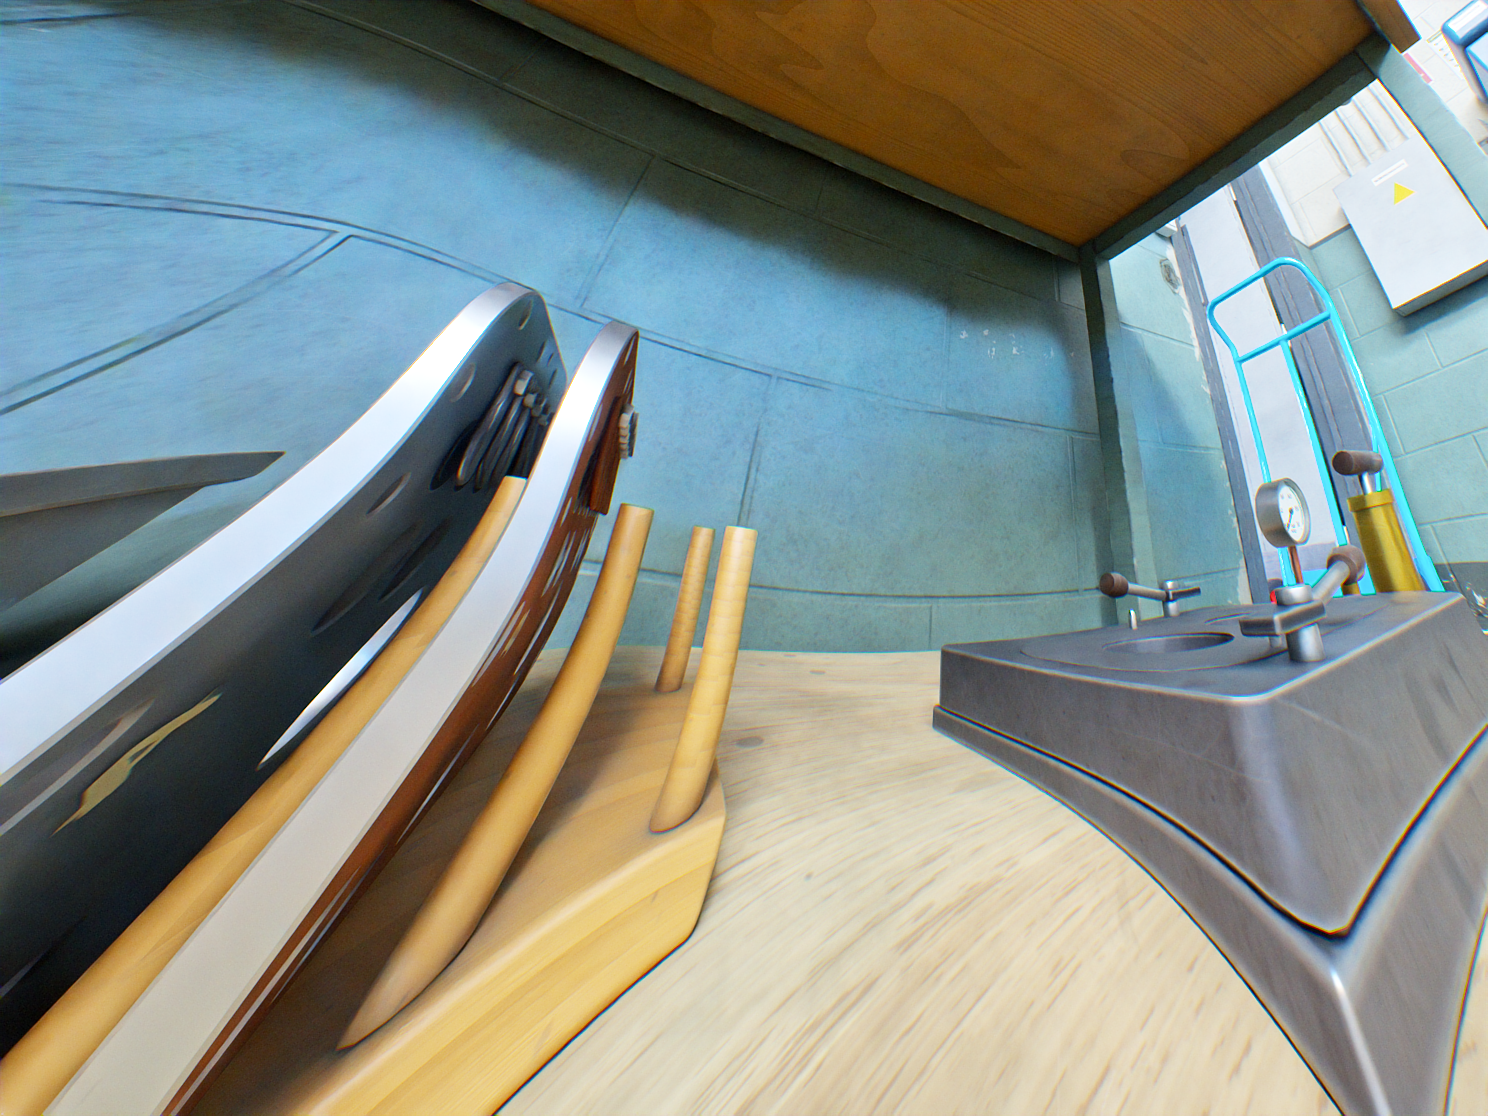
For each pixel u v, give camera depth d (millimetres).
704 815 120
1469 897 124
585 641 125
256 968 80
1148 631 261
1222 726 119
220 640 87
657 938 108
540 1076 100
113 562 273
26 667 78
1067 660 193
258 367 316
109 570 272
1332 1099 94
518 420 177
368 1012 98
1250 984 102
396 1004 98
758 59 667
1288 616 148
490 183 483
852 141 787
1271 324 1901
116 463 205
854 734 198
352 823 83
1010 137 782
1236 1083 92
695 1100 92
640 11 601
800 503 511
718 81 694
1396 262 1694
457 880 103
